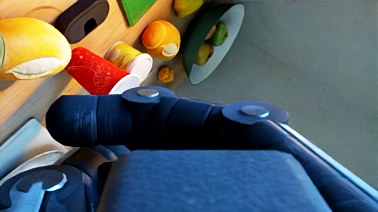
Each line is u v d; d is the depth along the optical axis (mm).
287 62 1173
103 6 554
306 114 1117
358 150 1071
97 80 566
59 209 90
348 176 65
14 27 438
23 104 580
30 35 445
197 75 1041
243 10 983
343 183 62
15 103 564
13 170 657
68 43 541
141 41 768
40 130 649
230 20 1029
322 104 1128
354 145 1077
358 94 1073
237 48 1212
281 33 1082
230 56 1201
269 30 1108
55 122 102
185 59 917
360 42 918
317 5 914
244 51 1207
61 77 616
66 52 501
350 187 61
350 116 1111
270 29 1102
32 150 666
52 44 470
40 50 454
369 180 1039
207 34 852
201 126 95
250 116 91
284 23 1040
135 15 677
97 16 556
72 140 104
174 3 778
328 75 1092
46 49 462
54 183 98
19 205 90
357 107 1122
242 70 1180
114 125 103
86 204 107
